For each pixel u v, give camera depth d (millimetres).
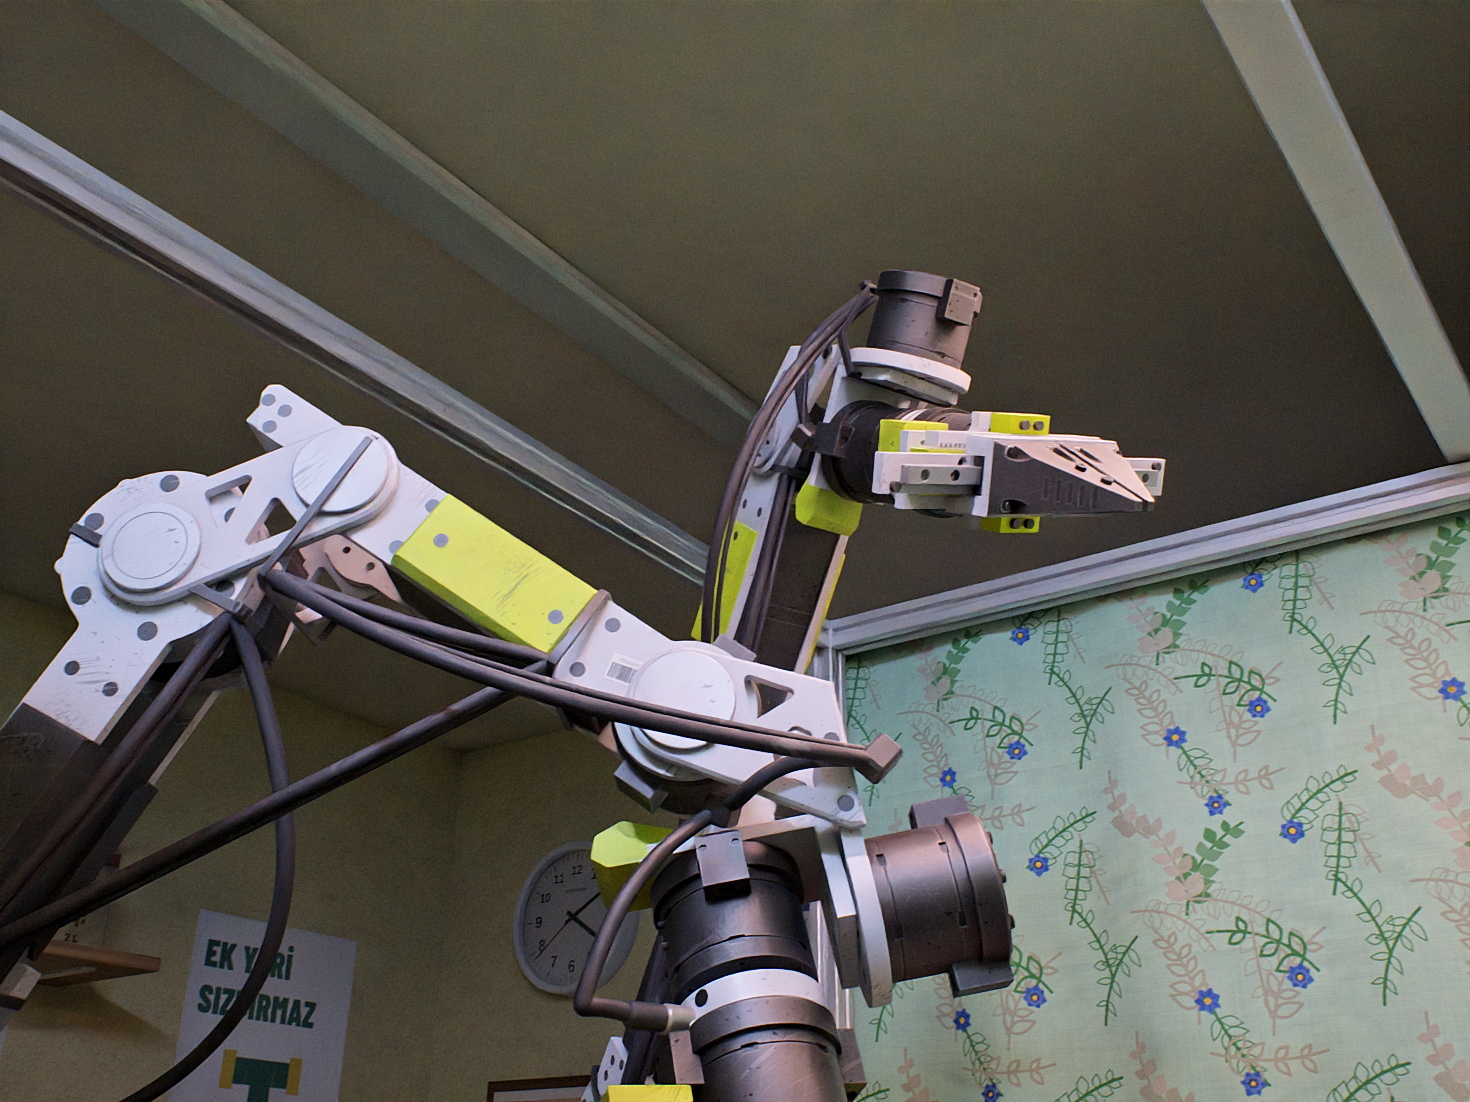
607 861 588
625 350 1648
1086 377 1738
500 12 1237
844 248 1521
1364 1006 1118
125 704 598
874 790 1451
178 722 651
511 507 2067
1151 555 1320
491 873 2932
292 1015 2608
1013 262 1538
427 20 1247
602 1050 2610
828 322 895
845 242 1512
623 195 1449
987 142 1373
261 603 633
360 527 627
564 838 2848
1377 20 1233
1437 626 1185
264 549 616
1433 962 1095
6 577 2313
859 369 855
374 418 1849
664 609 2390
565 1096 2603
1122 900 1254
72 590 617
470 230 1458
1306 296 1586
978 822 574
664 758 574
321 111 1308
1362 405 1787
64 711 594
